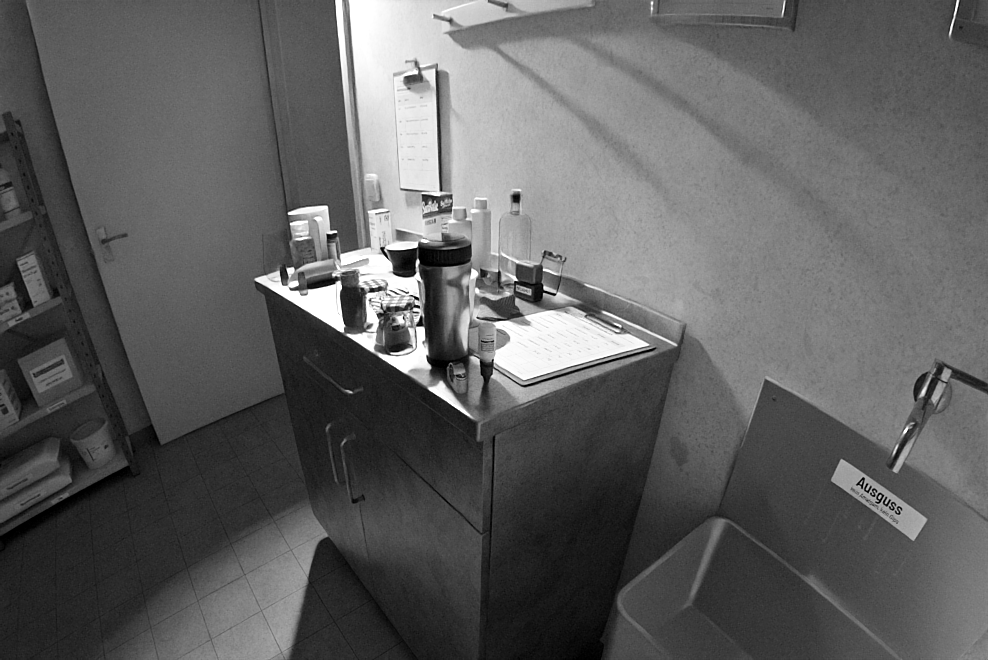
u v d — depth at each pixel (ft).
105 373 6.879
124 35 3.979
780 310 2.017
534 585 3.120
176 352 7.098
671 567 2.693
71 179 4.705
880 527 1.966
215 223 6.287
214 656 4.911
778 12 1.242
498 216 3.335
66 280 5.612
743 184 1.853
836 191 1.516
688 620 3.184
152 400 7.286
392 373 2.431
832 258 1.680
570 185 2.694
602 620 4.287
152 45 4.257
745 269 2.072
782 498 2.423
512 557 2.775
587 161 2.502
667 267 2.448
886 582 2.027
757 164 1.744
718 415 2.613
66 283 5.636
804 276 1.833
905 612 1.975
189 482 7.031
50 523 6.624
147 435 7.940
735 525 2.751
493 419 2.025
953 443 1.533
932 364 1.355
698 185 2.045
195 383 7.598
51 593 5.595
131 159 5.036
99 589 5.609
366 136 4.146
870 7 0.989
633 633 2.314
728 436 2.613
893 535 1.916
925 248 1.316
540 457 2.423
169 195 5.647
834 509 2.165
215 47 4.710
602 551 3.489
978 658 1.691
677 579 2.874
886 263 1.485
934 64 0.932
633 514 3.488
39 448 6.314
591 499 2.975
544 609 3.405
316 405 3.976
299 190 6.834
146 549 6.067
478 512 2.421
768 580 2.662
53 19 3.357
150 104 4.733
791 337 2.032
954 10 0.771
